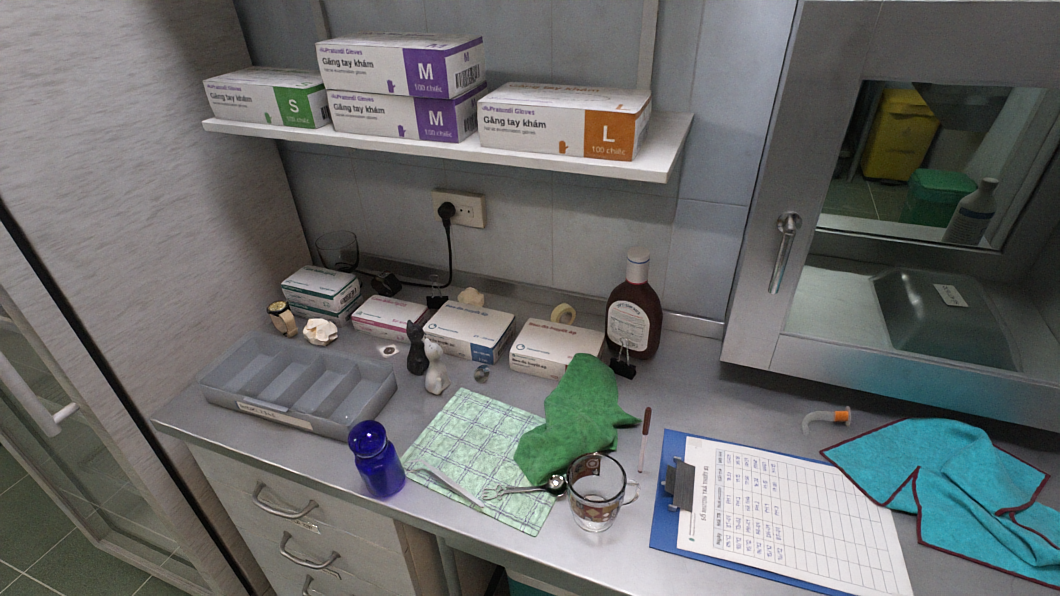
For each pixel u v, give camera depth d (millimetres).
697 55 866
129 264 989
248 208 1213
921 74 654
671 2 838
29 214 833
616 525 790
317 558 1160
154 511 1186
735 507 802
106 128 911
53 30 817
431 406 1000
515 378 1054
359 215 1340
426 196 1228
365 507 860
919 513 776
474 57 813
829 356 908
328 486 868
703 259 1058
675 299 1133
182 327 1115
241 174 1179
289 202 1323
